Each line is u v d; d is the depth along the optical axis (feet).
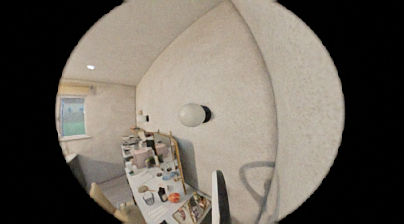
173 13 1.434
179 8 1.311
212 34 1.431
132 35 1.833
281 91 0.612
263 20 0.397
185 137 2.041
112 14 0.958
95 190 0.986
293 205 0.220
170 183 2.142
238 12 1.000
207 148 1.623
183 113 1.194
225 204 0.381
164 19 1.574
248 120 1.142
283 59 0.404
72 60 1.605
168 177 2.414
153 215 1.003
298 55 0.243
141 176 2.325
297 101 0.365
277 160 0.774
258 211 0.860
